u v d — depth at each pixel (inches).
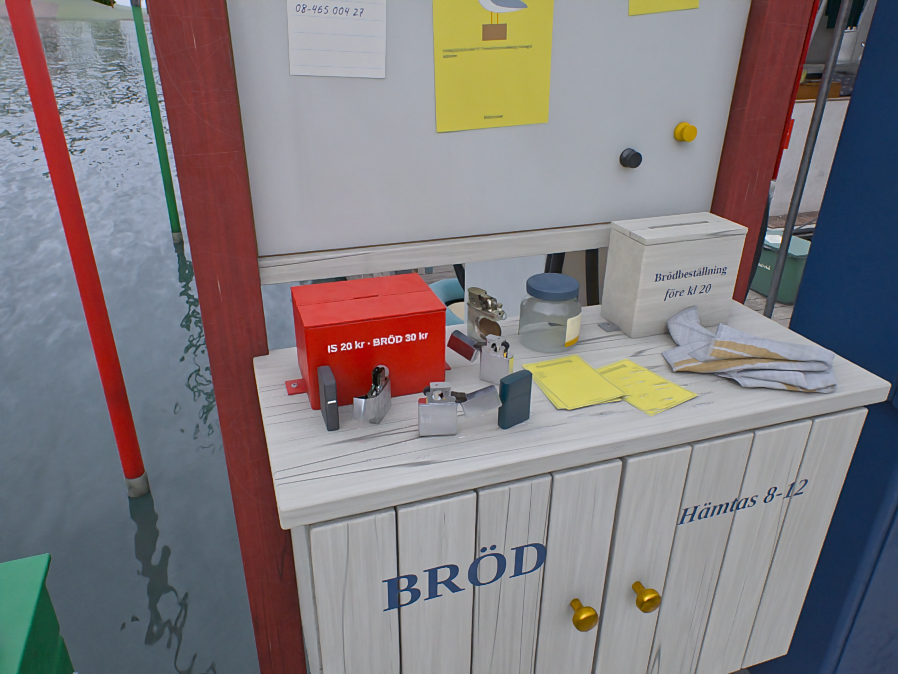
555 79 32.16
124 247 217.65
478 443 25.73
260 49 27.54
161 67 25.71
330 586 24.45
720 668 35.89
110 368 97.15
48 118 81.67
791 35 34.06
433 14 29.11
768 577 33.74
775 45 34.00
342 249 32.37
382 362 27.78
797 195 46.58
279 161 29.63
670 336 34.33
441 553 25.58
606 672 32.60
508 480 25.13
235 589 90.40
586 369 30.83
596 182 35.28
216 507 105.09
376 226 32.36
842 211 41.95
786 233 47.85
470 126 31.74
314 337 26.29
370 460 24.72
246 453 34.08
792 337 34.33
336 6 27.76
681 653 34.05
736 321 36.05
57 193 85.60
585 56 32.16
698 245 32.83
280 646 40.49
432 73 30.16
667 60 33.64
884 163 38.98
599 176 35.19
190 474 112.46
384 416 27.39
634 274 32.99
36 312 171.17
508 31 30.46
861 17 291.66
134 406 131.44
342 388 27.68
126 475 105.59
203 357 149.95
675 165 36.43
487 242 34.09
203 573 92.92
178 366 146.12
